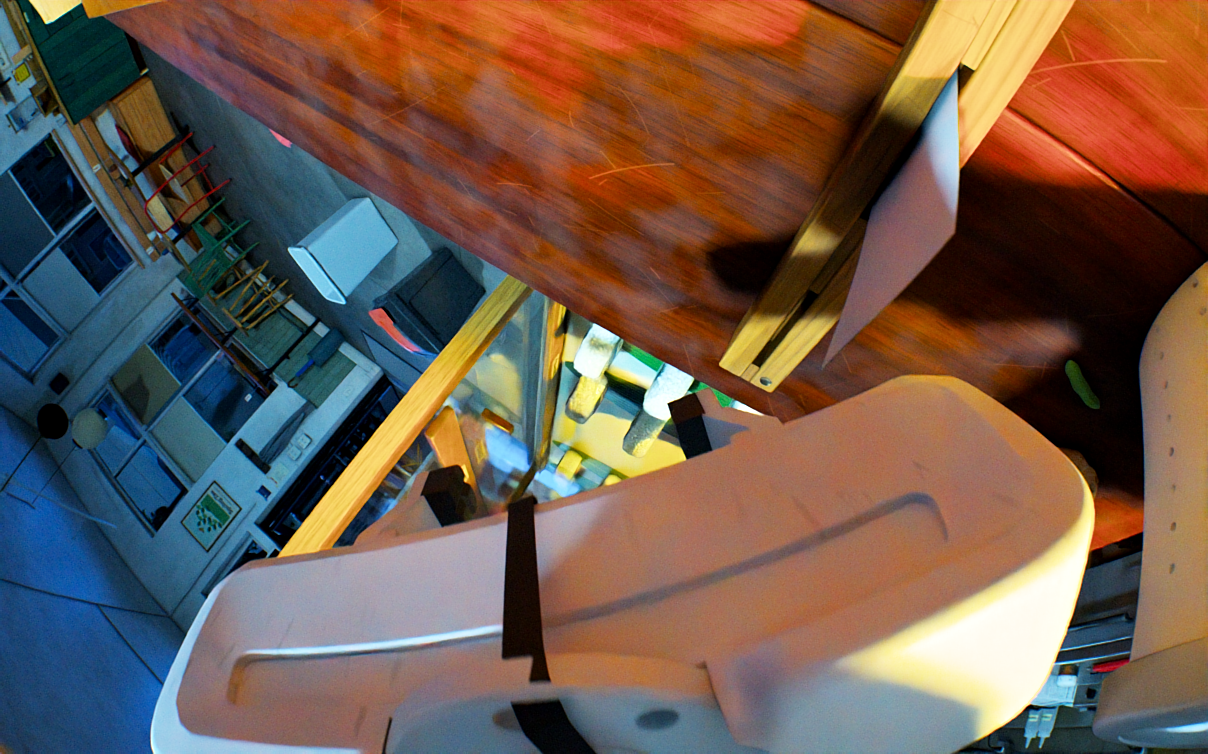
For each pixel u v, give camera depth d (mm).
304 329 5511
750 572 85
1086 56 161
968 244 246
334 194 3139
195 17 466
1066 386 266
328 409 5051
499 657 79
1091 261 213
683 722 60
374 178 487
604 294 429
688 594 85
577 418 718
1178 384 168
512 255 456
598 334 606
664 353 446
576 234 395
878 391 121
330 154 502
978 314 270
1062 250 219
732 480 108
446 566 103
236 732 59
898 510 87
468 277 2900
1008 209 223
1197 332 165
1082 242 210
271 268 5321
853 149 215
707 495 106
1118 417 256
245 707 66
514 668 60
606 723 58
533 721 54
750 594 80
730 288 355
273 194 3756
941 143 155
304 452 4723
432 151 412
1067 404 273
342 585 101
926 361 312
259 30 419
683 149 297
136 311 5028
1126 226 192
